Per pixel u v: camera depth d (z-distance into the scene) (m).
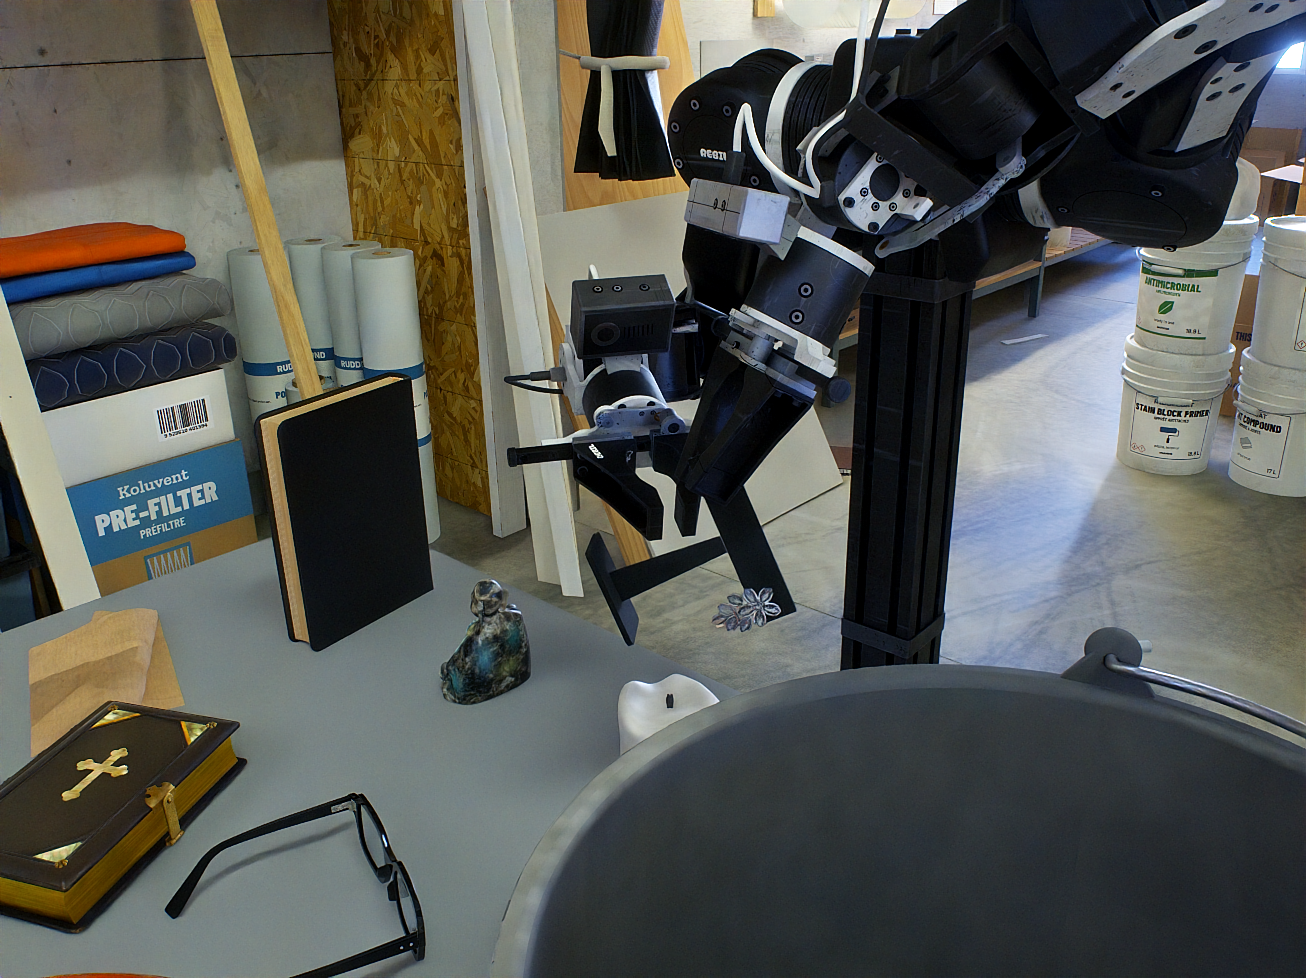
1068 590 2.620
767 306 0.603
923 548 0.866
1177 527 2.932
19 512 2.385
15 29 2.383
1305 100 7.403
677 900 0.406
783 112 0.785
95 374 2.196
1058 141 0.541
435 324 3.008
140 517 2.353
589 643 0.974
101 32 2.517
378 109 2.898
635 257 2.925
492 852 0.726
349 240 3.147
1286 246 2.911
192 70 2.697
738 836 0.420
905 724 0.427
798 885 0.442
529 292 2.476
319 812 0.713
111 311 2.187
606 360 0.775
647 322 0.755
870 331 0.813
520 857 0.721
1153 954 0.423
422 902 0.684
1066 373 4.251
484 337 2.757
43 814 0.701
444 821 0.756
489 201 2.504
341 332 2.829
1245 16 0.470
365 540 0.988
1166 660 2.320
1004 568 2.734
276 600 1.060
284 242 2.886
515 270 2.484
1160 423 3.226
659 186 3.562
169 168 2.715
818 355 0.585
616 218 2.915
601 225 2.873
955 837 0.444
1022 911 0.448
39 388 2.118
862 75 0.555
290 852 0.729
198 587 1.089
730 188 0.569
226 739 0.800
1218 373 3.153
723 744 0.402
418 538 1.044
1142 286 3.187
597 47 2.719
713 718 0.399
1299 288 2.912
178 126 2.706
